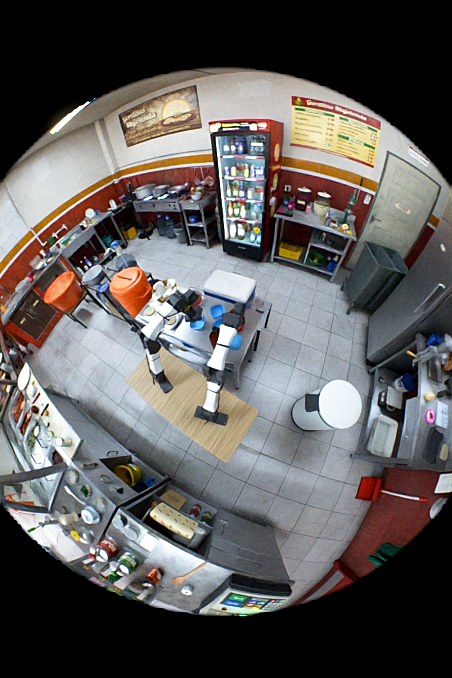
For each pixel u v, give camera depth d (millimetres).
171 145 1928
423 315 926
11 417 897
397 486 911
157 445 1629
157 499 1016
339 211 1905
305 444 1526
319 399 1093
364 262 1701
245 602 255
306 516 1172
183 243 3237
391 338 1329
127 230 3364
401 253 1824
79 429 1262
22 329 1958
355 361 1865
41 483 666
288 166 1733
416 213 1219
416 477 754
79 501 641
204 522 1027
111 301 1891
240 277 1605
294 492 1315
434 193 768
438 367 853
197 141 1791
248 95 926
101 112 958
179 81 699
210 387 812
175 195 2422
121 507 679
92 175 2227
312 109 848
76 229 2589
